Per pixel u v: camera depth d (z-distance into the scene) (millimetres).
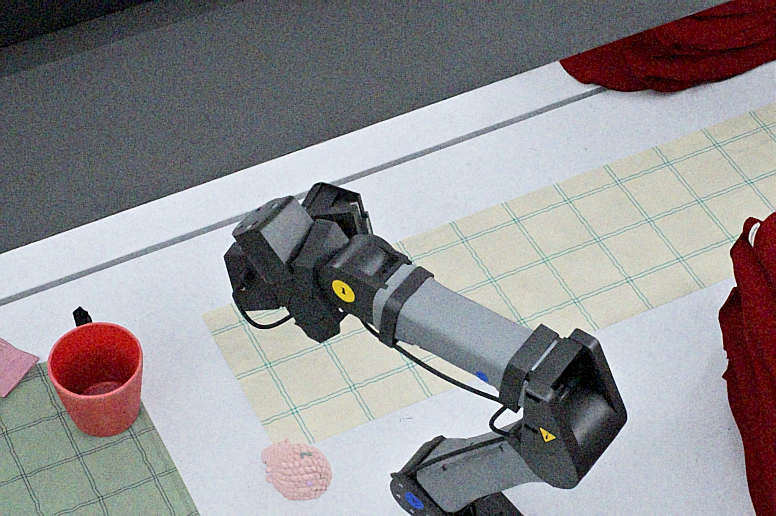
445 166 2358
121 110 870
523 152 2374
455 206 2310
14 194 853
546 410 1596
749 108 2425
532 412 1611
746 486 2020
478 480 1775
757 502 1956
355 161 2366
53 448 2064
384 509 2005
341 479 2032
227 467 2045
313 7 901
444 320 1657
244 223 1773
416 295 1677
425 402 2103
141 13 879
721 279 2223
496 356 1630
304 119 894
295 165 2362
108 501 2015
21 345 2166
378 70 907
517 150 2376
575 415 1646
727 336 2062
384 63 908
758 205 2305
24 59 858
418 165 2360
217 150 881
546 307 2195
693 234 2273
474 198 2319
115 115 869
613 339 2163
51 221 856
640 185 2330
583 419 1644
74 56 860
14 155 854
